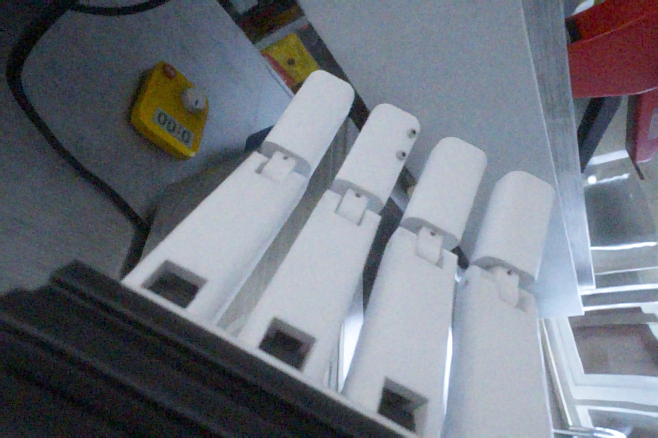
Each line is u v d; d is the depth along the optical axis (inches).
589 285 24.83
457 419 2.70
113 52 15.19
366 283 15.86
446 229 3.65
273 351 2.46
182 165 16.80
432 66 10.70
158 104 15.40
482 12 9.37
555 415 73.06
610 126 94.04
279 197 3.30
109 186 13.41
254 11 66.08
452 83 11.13
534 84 10.99
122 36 15.75
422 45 10.20
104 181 13.56
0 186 10.92
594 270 81.08
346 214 3.58
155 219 14.07
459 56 10.40
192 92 16.47
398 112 4.12
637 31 13.17
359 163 3.78
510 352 2.96
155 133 15.13
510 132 12.57
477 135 12.77
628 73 14.52
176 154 16.18
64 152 12.15
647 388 70.40
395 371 2.52
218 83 20.31
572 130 14.00
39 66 12.65
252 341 2.34
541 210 3.92
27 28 8.35
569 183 16.49
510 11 9.31
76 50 13.87
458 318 3.49
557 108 13.22
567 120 13.63
